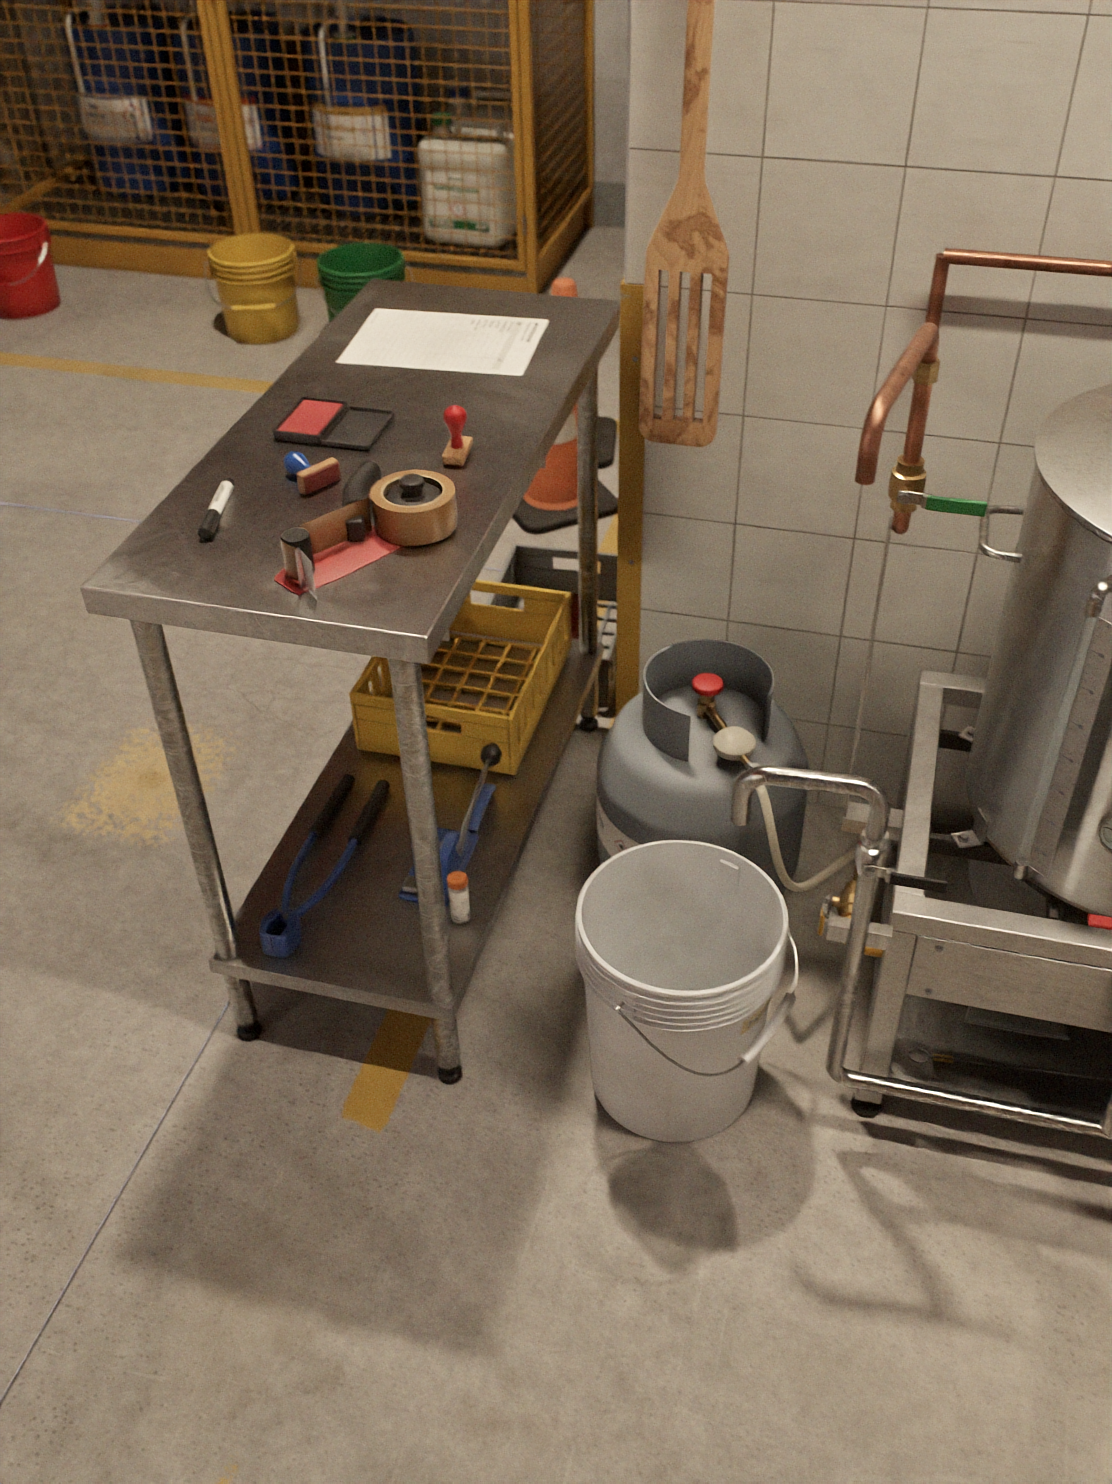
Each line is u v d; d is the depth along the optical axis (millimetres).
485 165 4453
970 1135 2136
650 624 2545
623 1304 1936
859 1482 1752
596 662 2749
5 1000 2368
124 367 4265
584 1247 2003
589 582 2654
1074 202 1910
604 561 3167
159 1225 2040
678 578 2466
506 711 2612
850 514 2299
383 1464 1777
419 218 4872
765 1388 1844
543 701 2598
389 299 2367
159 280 4790
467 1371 1868
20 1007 2356
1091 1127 1981
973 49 1825
